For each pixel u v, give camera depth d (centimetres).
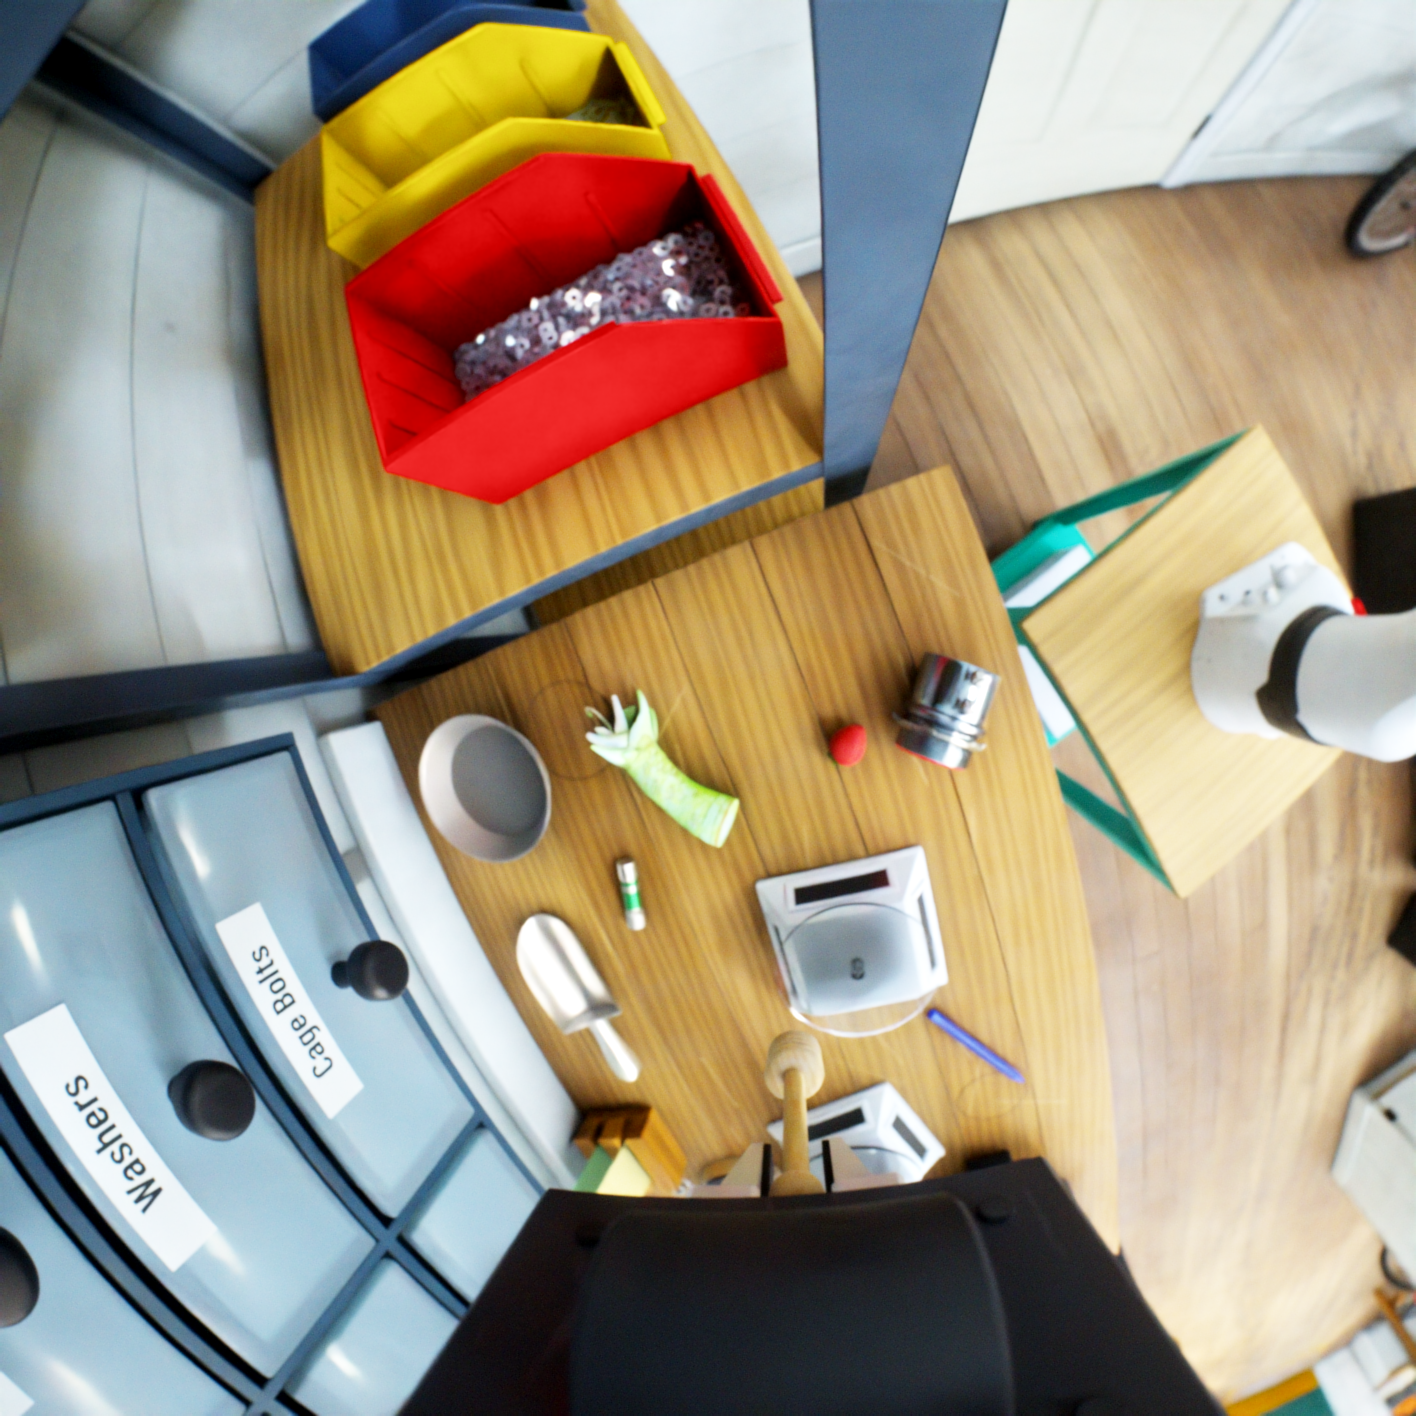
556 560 34.2
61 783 18.0
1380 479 92.5
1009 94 66.3
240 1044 12.5
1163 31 46.2
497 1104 37.8
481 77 24.3
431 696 41.2
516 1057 40.3
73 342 20.7
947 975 36.7
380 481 35.9
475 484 30.0
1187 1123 118.3
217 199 33.6
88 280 21.2
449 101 25.2
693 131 29.6
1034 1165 6.9
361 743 39.3
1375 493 93.5
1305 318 91.9
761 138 71.1
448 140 28.6
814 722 36.5
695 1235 5.0
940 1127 38.0
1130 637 48.3
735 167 76.9
